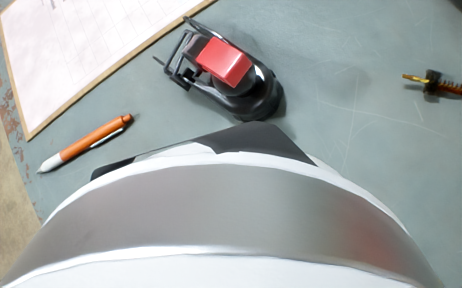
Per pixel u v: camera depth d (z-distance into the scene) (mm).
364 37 348
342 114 342
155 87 399
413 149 319
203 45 291
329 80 351
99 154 405
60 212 51
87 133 414
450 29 325
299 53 363
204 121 377
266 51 372
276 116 359
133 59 413
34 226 1446
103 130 394
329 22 360
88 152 409
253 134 59
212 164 50
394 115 329
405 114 326
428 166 312
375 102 335
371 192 323
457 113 312
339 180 54
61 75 435
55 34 451
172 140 383
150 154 387
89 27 436
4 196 1524
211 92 340
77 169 410
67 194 408
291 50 366
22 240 1456
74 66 431
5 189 1528
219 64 272
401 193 316
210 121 376
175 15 403
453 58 320
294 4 373
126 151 396
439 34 327
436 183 308
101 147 405
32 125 436
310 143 346
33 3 478
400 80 332
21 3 488
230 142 56
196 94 385
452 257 292
